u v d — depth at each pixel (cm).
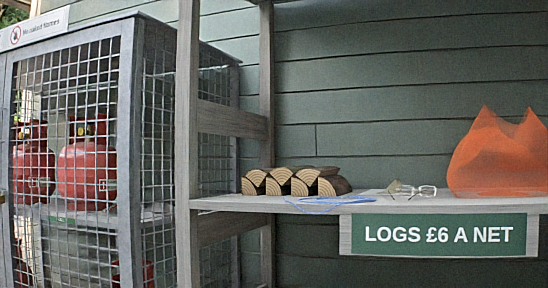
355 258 167.8
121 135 120.3
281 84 181.5
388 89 164.5
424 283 155.3
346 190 140.0
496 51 148.8
